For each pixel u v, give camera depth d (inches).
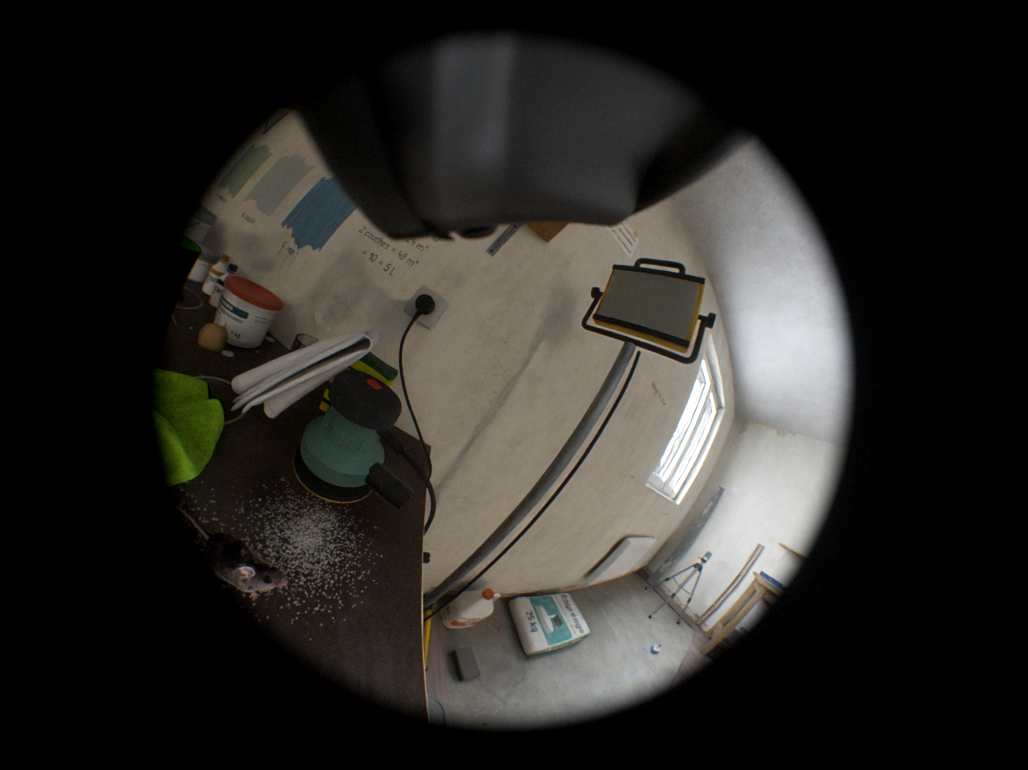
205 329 3.50
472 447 19.32
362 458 7.17
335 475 5.91
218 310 4.74
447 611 18.30
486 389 18.78
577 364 21.41
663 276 10.46
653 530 44.01
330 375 7.45
